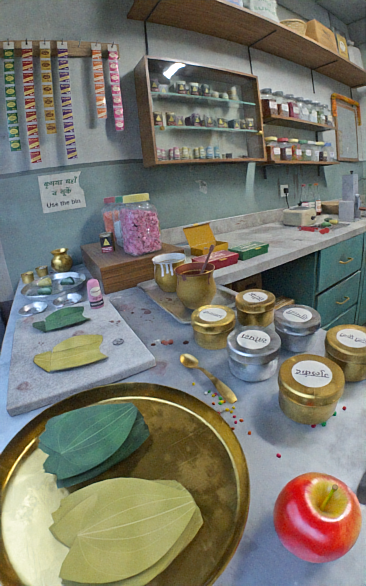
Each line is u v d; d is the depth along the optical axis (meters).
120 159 1.221
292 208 1.544
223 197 1.555
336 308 1.330
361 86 2.098
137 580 0.120
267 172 1.708
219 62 1.393
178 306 0.662
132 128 1.222
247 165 1.611
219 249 1.127
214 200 1.526
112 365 0.417
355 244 1.331
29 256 1.087
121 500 0.191
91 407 0.315
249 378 0.366
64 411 0.327
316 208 1.854
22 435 0.270
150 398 0.358
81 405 0.343
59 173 1.096
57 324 0.574
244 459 0.223
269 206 1.763
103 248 0.960
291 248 1.074
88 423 0.290
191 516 0.169
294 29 1.345
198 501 0.202
